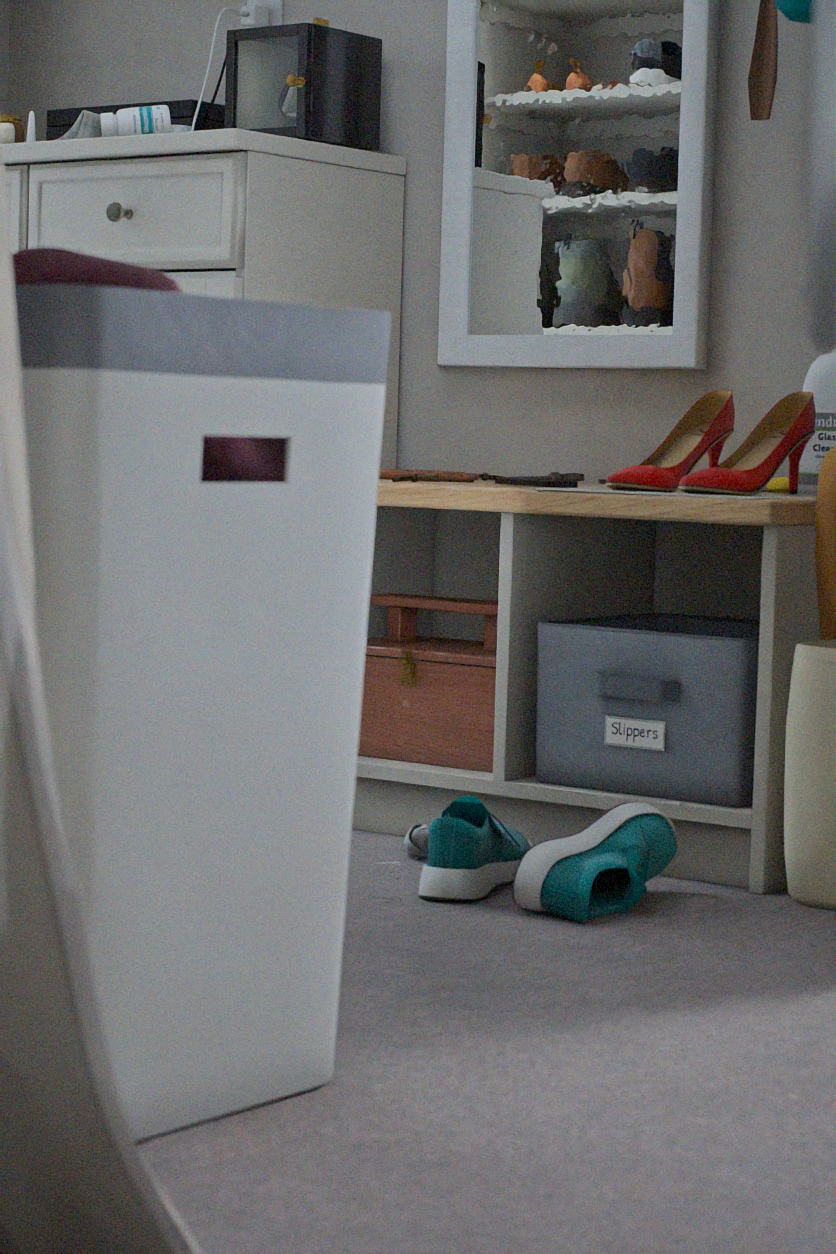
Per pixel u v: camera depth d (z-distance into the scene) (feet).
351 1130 6.183
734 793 9.681
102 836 5.791
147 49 12.859
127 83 12.954
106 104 13.050
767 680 9.493
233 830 6.165
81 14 13.130
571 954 8.360
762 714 9.513
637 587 10.968
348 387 6.343
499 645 10.234
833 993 7.875
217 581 6.022
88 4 13.096
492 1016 7.438
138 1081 5.980
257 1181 5.741
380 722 10.844
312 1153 5.976
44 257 6.199
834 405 10.269
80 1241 4.539
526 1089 6.618
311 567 6.301
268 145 11.020
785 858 9.363
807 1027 7.407
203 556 5.973
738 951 8.484
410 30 11.845
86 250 11.485
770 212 10.736
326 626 6.375
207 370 5.912
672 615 10.887
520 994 7.741
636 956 8.357
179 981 6.062
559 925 8.849
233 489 6.033
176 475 5.865
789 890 9.385
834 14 2.859
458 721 10.592
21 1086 4.427
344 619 6.432
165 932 6.001
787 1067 6.926
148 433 5.774
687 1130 6.267
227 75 11.569
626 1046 7.116
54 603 5.676
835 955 8.461
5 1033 4.412
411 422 11.946
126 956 5.900
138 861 5.900
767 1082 6.758
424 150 11.827
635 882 9.013
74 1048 4.372
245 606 6.117
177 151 11.065
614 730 9.993
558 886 8.897
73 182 11.516
